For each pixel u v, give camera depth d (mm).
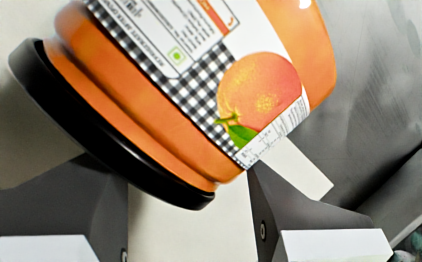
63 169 75
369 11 160
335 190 244
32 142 133
